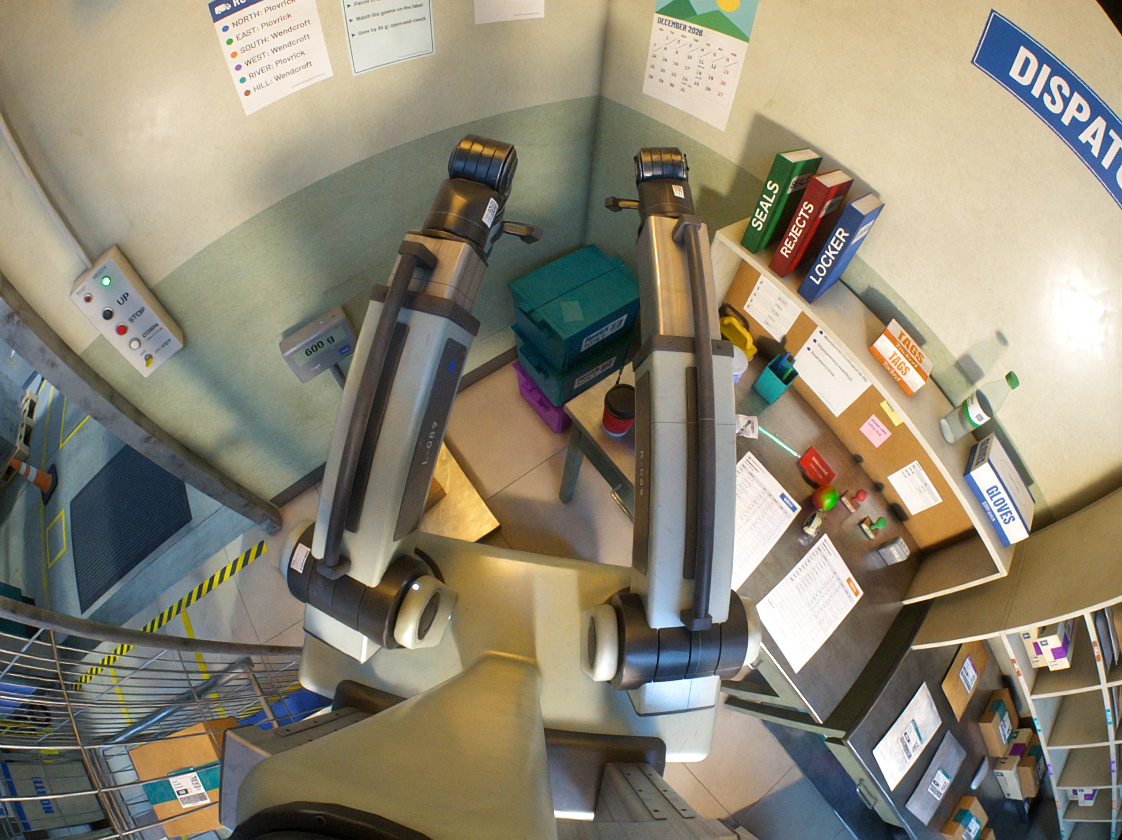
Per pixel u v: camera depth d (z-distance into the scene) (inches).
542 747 5.79
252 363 42.31
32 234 12.36
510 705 8.04
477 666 14.80
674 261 15.72
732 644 13.40
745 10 20.49
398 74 27.57
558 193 53.11
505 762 4.12
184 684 48.73
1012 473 18.96
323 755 2.86
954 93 11.63
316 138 28.15
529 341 60.10
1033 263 13.10
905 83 14.63
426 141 35.71
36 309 16.32
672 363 14.92
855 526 35.73
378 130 31.48
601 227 59.14
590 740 17.22
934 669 25.49
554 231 59.12
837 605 32.06
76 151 11.84
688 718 17.80
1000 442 20.27
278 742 9.53
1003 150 10.86
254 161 25.75
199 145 20.76
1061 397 14.24
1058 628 11.19
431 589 15.24
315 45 20.55
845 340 27.76
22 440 64.12
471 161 13.95
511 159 14.27
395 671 18.83
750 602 15.01
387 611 13.89
